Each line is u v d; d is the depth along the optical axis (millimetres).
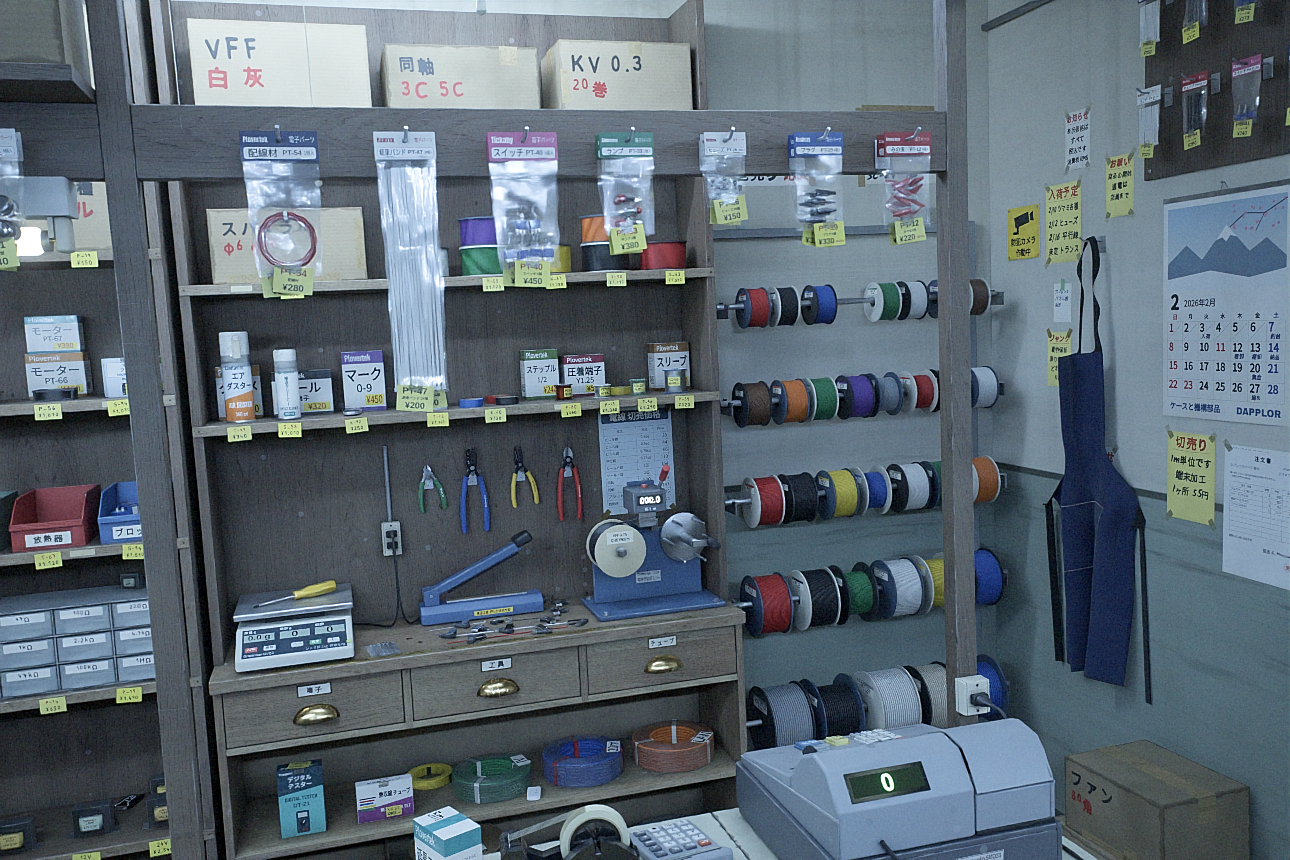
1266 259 2370
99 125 1359
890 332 3261
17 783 2691
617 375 3027
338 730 2568
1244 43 2378
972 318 3300
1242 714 2536
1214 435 2547
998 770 1454
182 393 2563
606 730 3109
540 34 2887
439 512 2921
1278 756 2449
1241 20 2306
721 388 3125
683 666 2800
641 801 3159
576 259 2966
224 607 2686
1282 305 2340
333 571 2857
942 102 1693
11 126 1334
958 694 1771
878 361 3258
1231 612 2541
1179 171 2576
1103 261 2858
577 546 3038
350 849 2890
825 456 3236
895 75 3192
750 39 3058
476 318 2904
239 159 1408
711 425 2889
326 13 2734
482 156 1494
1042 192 3074
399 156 1389
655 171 1564
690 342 3003
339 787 2884
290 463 2803
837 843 1386
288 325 2772
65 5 1287
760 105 3083
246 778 2841
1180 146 2568
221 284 2504
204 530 2542
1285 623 2401
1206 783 2534
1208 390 2550
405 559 2907
